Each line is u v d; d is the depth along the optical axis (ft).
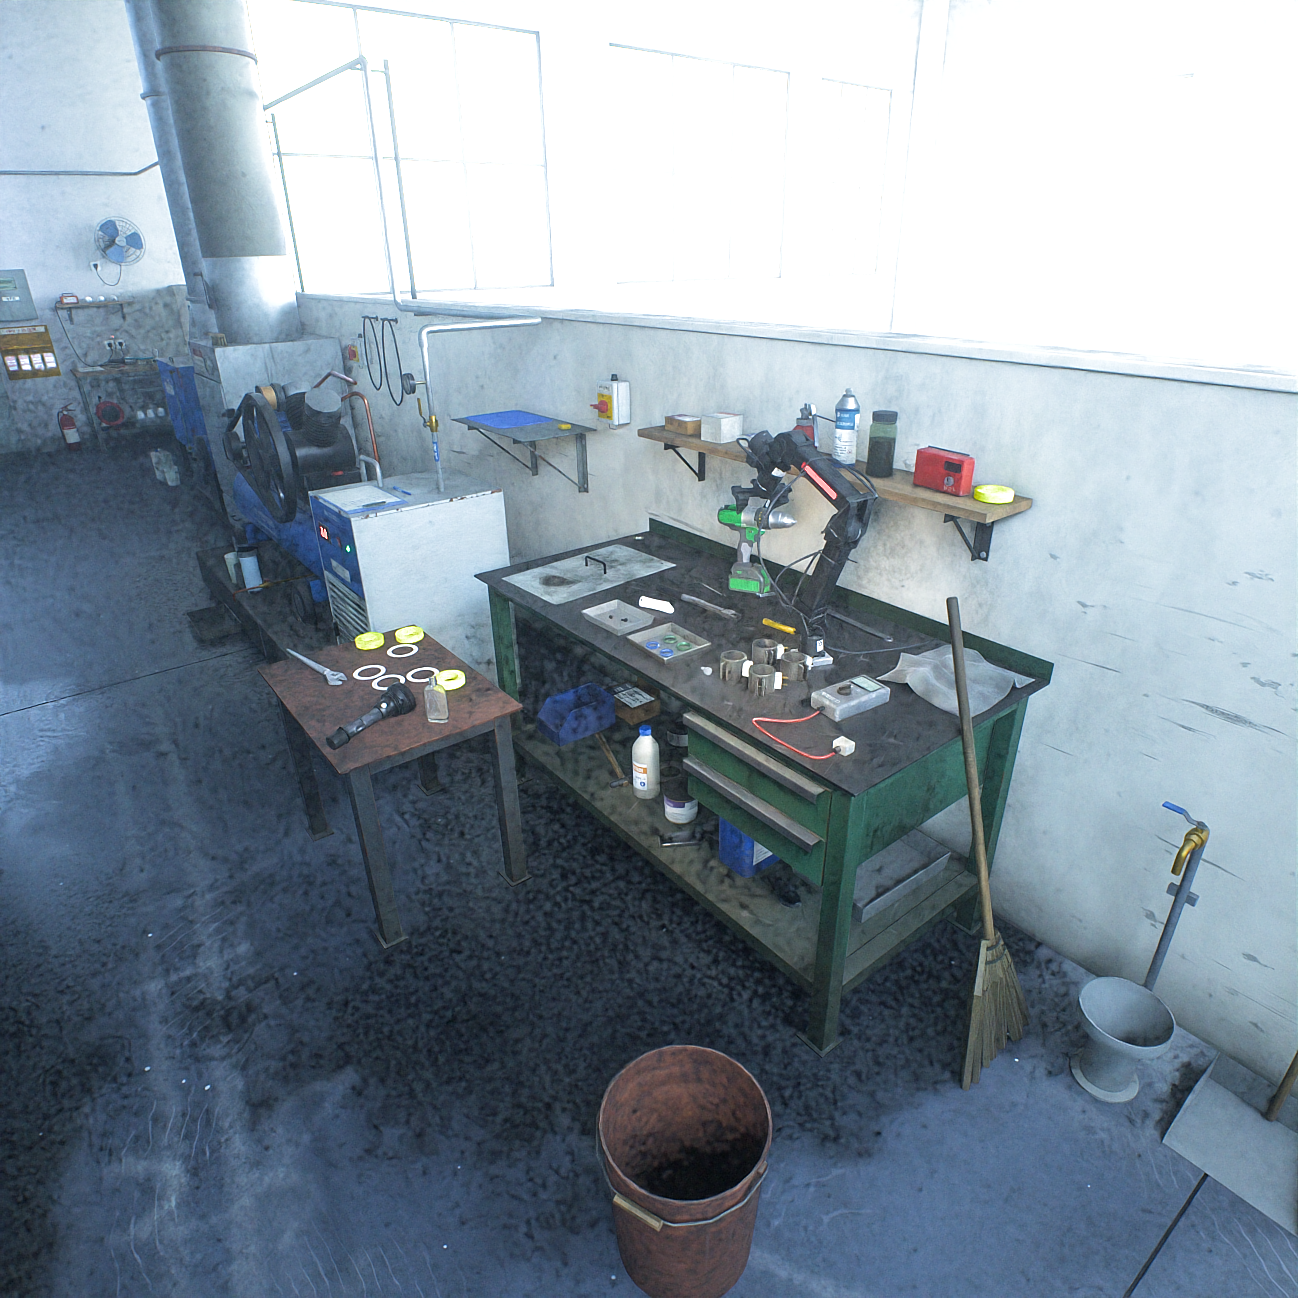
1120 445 5.808
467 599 10.783
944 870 7.535
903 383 7.047
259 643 13.283
